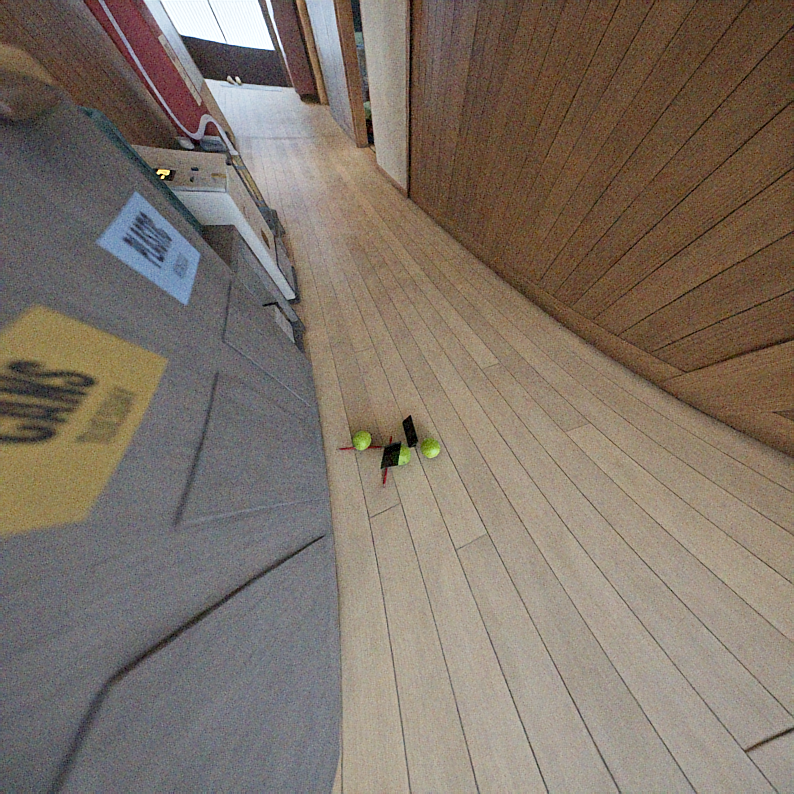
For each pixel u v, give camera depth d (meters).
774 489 0.618
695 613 0.500
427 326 1.020
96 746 0.170
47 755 0.160
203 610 0.225
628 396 0.760
